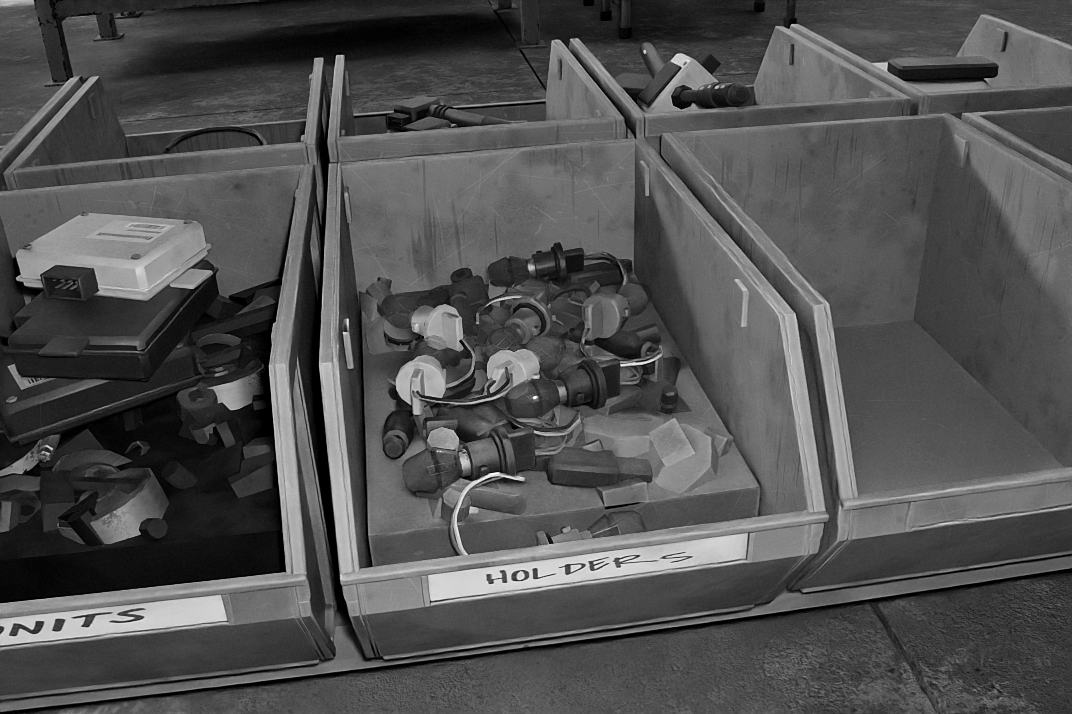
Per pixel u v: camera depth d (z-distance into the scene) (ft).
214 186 2.590
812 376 1.919
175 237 2.210
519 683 2.374
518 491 1.980
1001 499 1.837
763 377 1.909
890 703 2.275
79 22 10.026
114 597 1.624
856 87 3.258
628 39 8.286
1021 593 2.563
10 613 1.604
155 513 1.887
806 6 9.292
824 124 2.770
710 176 2.434
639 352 2.360
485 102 6.762
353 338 2.295
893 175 2.869
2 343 2.427
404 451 2.070
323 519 2.046
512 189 2.701
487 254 2.776
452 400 1.971
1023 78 3.772
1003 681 2.314
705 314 2.233
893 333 3.032
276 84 7.418
